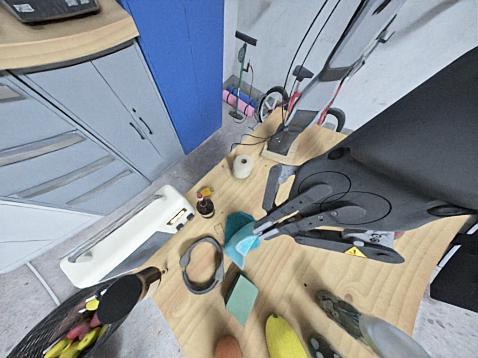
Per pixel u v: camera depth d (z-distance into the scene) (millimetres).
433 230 414
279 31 1440
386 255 104
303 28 1347
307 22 1322
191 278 359
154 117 1034
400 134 73
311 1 1274
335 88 330
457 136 65
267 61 1601
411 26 1134
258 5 1462
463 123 65
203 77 1161
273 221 147
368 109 1387
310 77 1222
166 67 933
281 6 1374
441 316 1080
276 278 360
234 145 1659
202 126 1480
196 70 1088
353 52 289
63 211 1048
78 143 842
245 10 1538
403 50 1180
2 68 619
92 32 679
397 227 97
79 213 1127
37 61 641
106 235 222
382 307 349
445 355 1022
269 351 284
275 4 1391
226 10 1482
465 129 64
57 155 827
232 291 314
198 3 930
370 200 97
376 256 108
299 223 125
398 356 247
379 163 76
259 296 345
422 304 1094
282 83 1616
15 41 614
